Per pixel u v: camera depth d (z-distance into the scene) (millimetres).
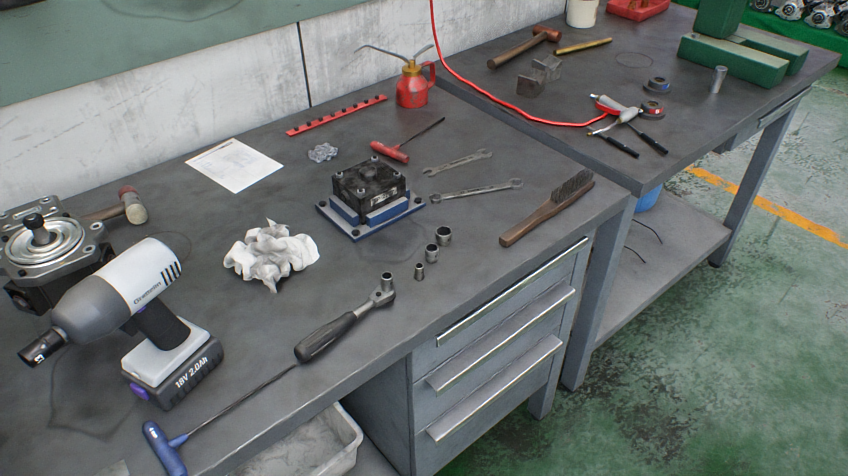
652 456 1629
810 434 1676
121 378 838
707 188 2566
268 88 1354
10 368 853
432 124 1353
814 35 3496
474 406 1246
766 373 1834
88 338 652
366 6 1413
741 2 1530
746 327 1974
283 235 1039
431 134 1333
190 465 739
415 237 1065
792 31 3573
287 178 1207
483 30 1719
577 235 1103
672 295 2087
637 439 1668
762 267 2191
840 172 2650
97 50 1065
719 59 1545
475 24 1685
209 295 960
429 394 1131
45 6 980
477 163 1244
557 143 1322
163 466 738
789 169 2671
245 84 1311
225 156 1270
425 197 1155
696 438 1669
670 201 2183
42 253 828
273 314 928
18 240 847
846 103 3129
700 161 2725
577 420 1715
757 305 2049
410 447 1249
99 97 1125
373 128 1355
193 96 1246
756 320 1997
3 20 952
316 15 1317
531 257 1024
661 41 1715
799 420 1710
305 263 1005
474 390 1267
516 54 1622
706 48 1560
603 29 1785
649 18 1850
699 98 1453
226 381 833
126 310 675
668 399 1766
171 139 1264
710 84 1508
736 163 2710
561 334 1440
